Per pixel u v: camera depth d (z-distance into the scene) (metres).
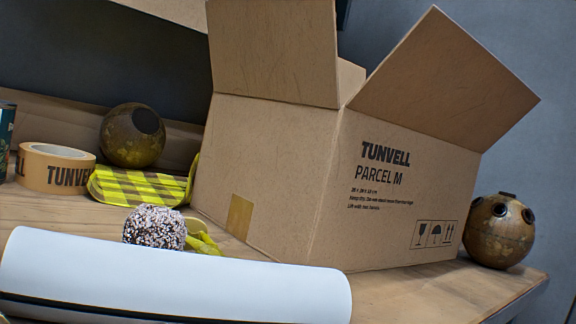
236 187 0.523
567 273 0.698
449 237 0.616
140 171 0.728
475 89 0.475
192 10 0.643
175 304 0.228
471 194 0.641
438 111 0.480
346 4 0.942
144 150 0.712
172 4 0.618
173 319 0.246
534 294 0.585
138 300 0.221
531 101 0.565
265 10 0.458
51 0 0.676
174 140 0.892
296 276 0.269
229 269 0.253
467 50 0.408
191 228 0.411
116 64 0.789
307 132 0.439
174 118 0.903
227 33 0.531
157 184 0.697
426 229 0.562
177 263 0.242
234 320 0.254
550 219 0.737
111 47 0.775
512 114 0.571
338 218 0.431
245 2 0.484
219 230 0.522
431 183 0.546
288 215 0.443
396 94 0.421
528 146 0.787
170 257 0.244
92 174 0.533
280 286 0.258
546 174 0.754
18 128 0.665
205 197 0.576
